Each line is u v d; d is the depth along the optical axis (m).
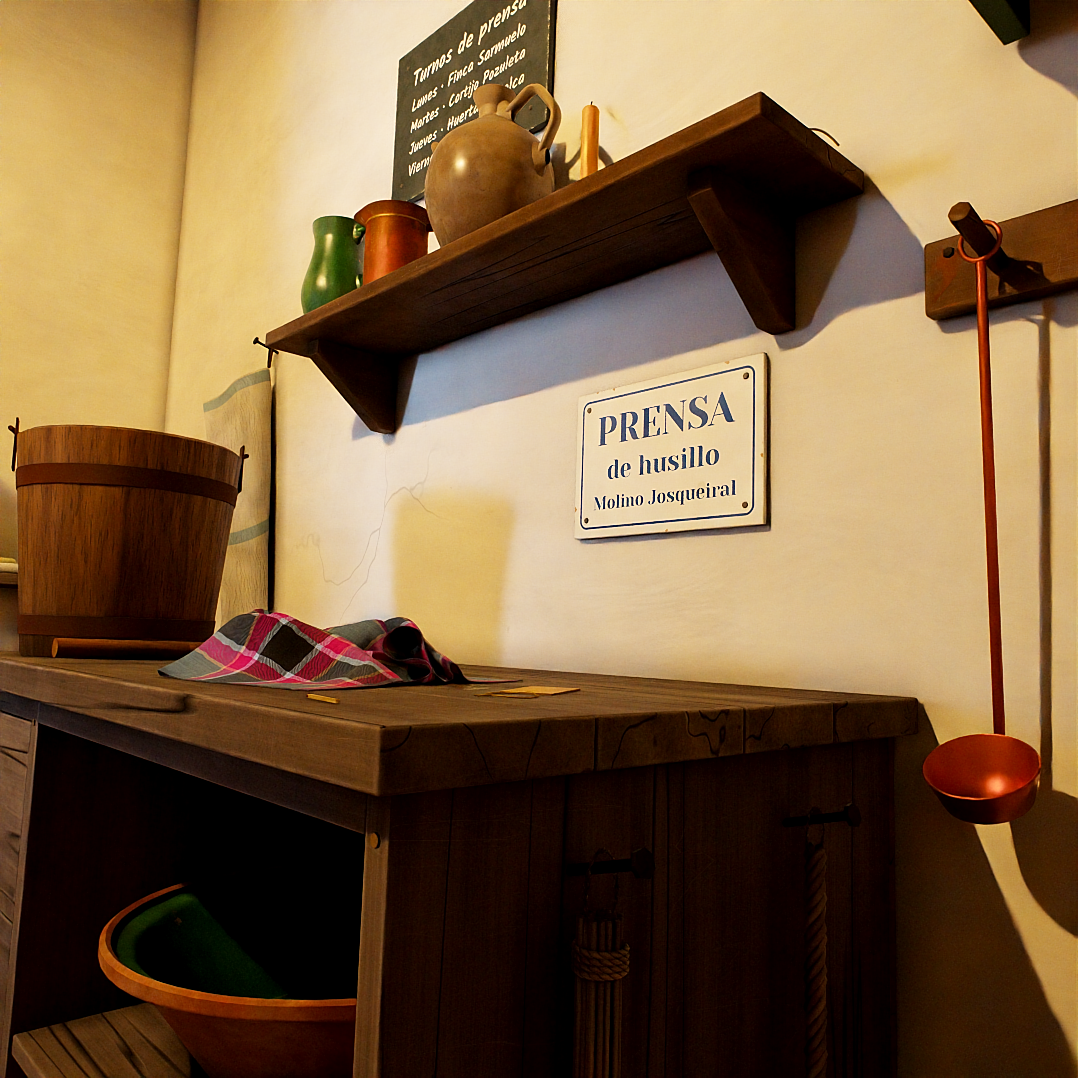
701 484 1.063
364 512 1.634
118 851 1.014
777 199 0.970
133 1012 0.995
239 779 0.602
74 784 0.987
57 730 0.978
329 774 0.472
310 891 1.108
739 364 1.040
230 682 0.714
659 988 0.611
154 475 1.141
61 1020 0.965
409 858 0.478
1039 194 0.825
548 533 1.267
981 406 0.780
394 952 0.468
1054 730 0.772
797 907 0.735
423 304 1.315
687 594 1.077
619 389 1.177
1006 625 0.809
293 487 1.846
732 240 0.933
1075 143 0.806
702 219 0.932
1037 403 0.809
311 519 1.776
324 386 1.793
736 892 0.678
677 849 0.633
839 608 0.930
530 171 1.191
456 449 1.445
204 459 1.192
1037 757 0.710
